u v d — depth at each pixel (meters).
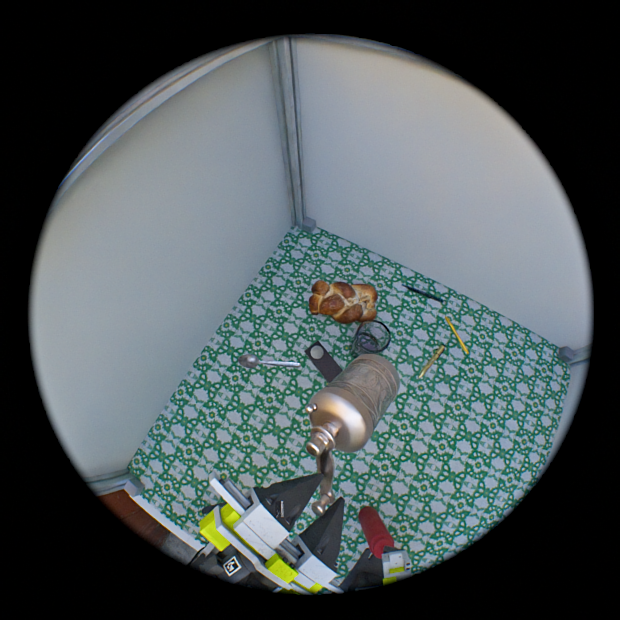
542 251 0.496
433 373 0.706
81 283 0.322
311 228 0.856
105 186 0.289
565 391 0.664
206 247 0.545
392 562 0.311
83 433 0.430
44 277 0.262
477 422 0.653
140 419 0.604
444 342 0.736
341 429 0.245
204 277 0.590
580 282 0.482
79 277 0.315
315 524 0.237
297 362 0.727
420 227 0.650
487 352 0.721
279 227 0.813
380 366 0.312
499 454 0.619
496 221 0.509
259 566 0.172
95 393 0.430
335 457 0.638
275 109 0.503
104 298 0.370
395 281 0.809
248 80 0.395
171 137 0.338
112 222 0.325
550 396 0.664
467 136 0.396
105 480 0.524
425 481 0.608
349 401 0.244
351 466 0.629
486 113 0.339
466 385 0.690
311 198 0.775
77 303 0.328
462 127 0.387
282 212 0.781
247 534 0.185
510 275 0.611
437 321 0.759
